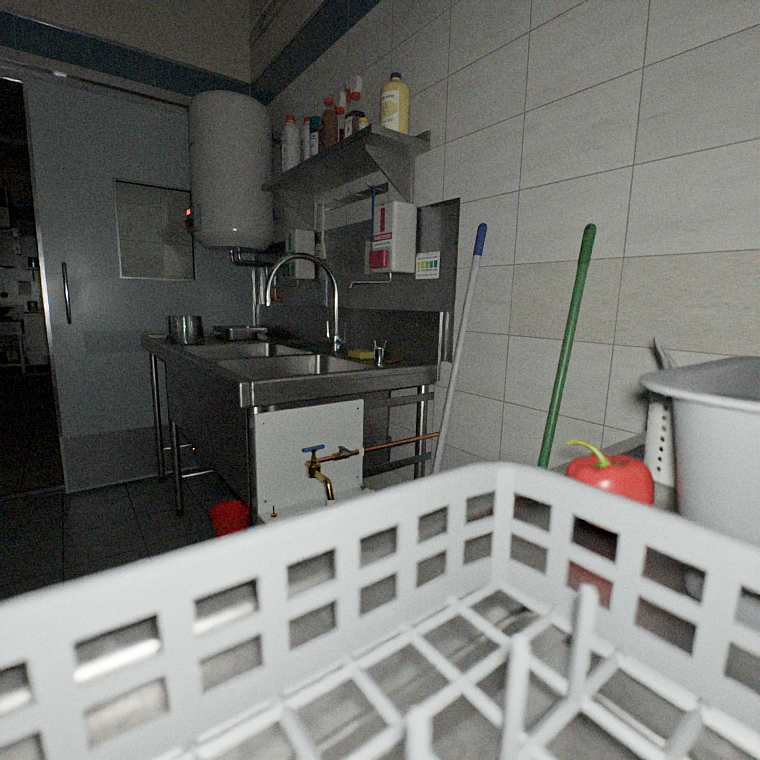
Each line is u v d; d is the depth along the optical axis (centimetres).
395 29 150.1
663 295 90.3
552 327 111.9
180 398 177.5
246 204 213.7
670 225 88.1
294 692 24.0
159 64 229.0
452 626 29.4
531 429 119.9
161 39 228.2
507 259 121.3
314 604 23.7
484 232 124.9
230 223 212.2
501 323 125.0
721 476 28.1
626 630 26.0
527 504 46.7
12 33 192.2
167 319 225.6
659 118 87.7
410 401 138.4
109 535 192.5
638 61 89.7
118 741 18.2
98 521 204.3
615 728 21.2
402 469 169.5
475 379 134.9
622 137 93.9
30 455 286.2
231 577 20.7
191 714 20.1
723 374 40.0
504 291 123.1
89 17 208.4
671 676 24.1
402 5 146.1
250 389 106.6
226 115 203.2
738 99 77.1
